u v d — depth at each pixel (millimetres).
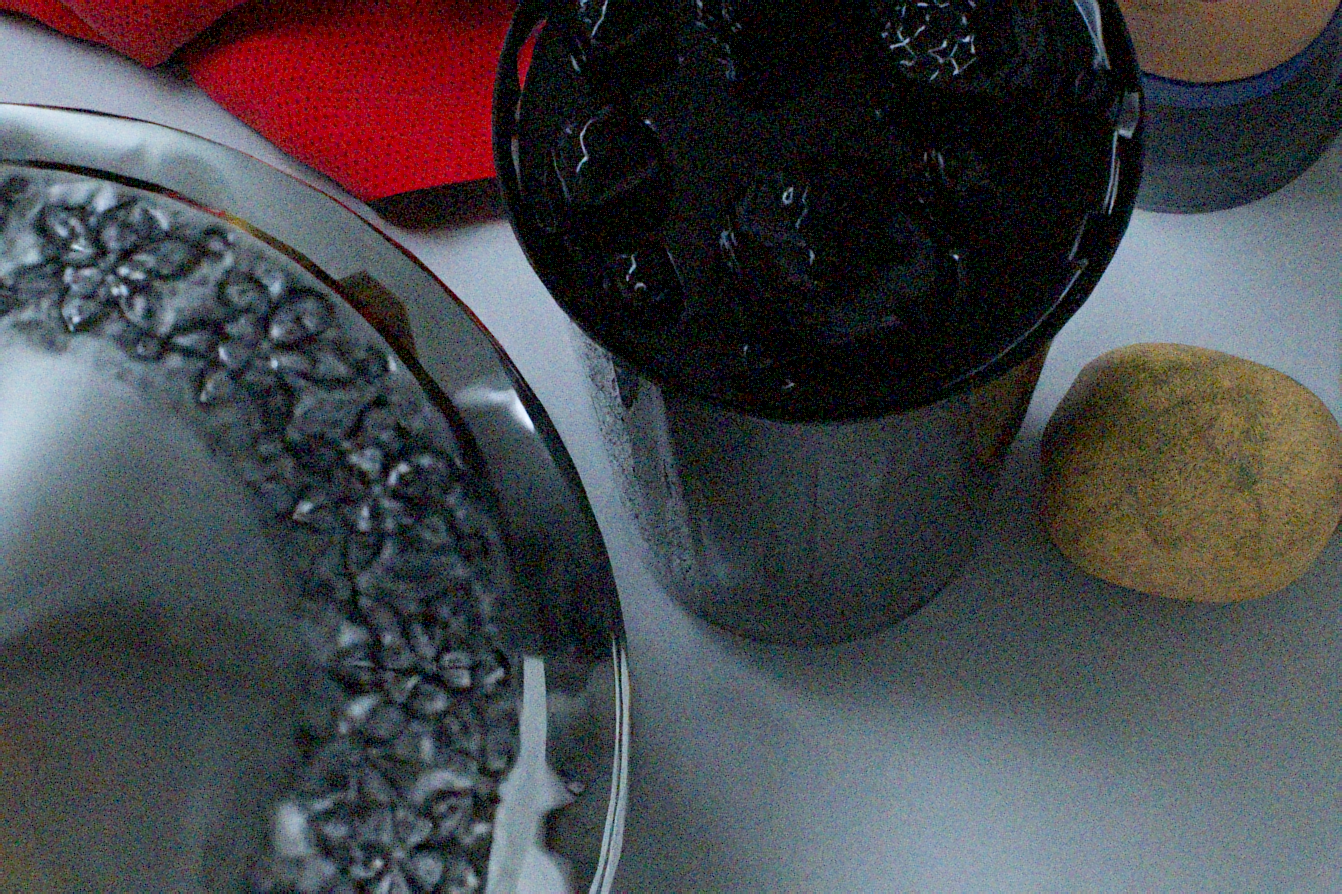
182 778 537
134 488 552
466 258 663
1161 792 629
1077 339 656
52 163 585
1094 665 637
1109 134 522
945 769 631
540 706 555
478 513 562
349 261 581
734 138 523
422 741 546
